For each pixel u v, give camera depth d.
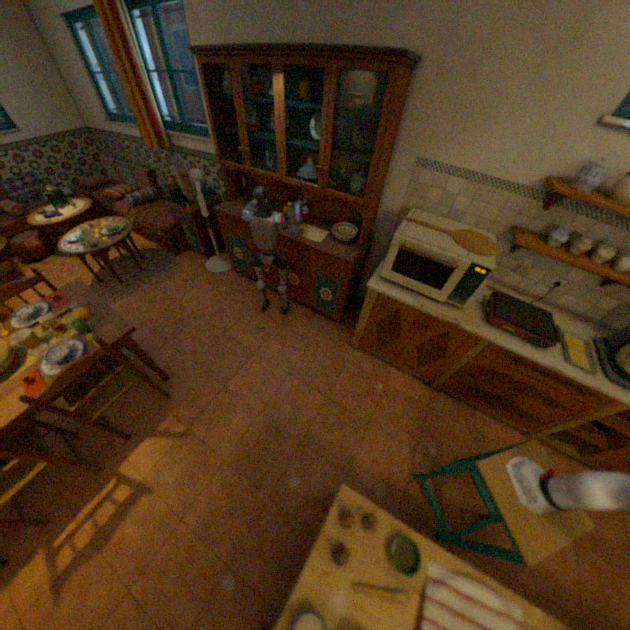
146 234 3.144
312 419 1.774
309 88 1.343
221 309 2.462
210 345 2.156
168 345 2.124
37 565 1.082
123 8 1.693
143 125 2.321
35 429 1.191
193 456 1.546
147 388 1.837
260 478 1.492
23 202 3.014
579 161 1.061
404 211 1.735
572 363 1.210
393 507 1.423
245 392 1.881
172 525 1.285
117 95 2.610
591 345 1.325
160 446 1.567
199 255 3.075
